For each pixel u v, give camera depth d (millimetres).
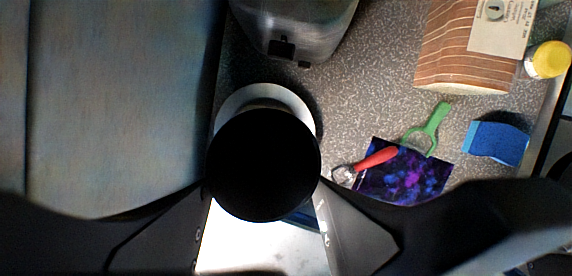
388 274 64
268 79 433
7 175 153
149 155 317
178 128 384
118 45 228
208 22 415
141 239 62
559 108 417
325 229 120
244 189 117
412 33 410
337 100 432
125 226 56
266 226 464
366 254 75
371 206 78
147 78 282
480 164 437
